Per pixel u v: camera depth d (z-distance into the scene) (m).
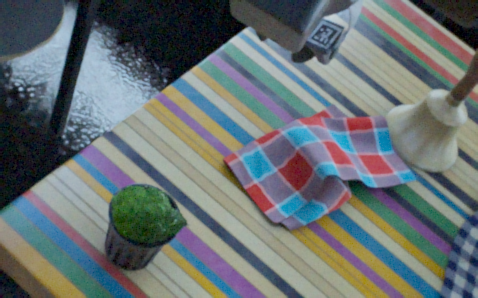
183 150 0.667
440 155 0.751
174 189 0.639
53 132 1.534
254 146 0.688
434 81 0.844
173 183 0.642
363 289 0.643
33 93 1.589
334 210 0.684
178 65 1.778
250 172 0.672
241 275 0.611
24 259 0.557
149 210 0.538
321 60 0.539
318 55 0.529
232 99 0.724
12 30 1.071
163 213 0.544
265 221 0.651
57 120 1.503
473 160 0.787
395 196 0.719
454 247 0.704
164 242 0.545
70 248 0.574
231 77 0.741
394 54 0.849
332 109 0.760
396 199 0.717
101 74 1.682
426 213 0.720
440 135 0.737
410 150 0.749
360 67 0.815
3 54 1.034
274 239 0.643
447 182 0.754
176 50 1.805
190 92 0.711
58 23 1.101
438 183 0.749
